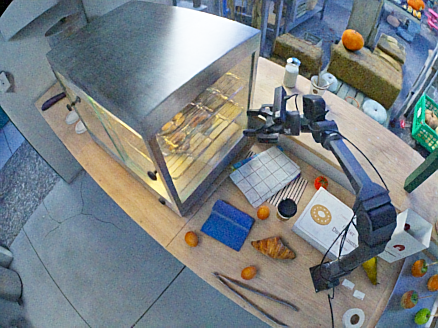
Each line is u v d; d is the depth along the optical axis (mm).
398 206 746
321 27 3293
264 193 893
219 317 1455
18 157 2060
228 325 1427
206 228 840
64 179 1827
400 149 870
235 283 741
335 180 941
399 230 612
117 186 921
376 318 663
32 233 1662
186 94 478
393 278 733
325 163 912
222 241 819
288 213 767
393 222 423
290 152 1010
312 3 3019
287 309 711
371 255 448
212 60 490
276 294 738
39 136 1387
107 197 1862
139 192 911
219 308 1487
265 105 744
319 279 718
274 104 639
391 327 632
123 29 587
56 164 1668
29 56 980
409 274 731
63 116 1116
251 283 758
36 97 1203
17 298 1310
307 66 2257
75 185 1907
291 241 827
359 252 485
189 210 880
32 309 1321
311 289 742
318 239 766
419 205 744
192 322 1433
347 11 3877
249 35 547
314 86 909
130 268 1600
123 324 1389
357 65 2098
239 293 742
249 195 887
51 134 1485
